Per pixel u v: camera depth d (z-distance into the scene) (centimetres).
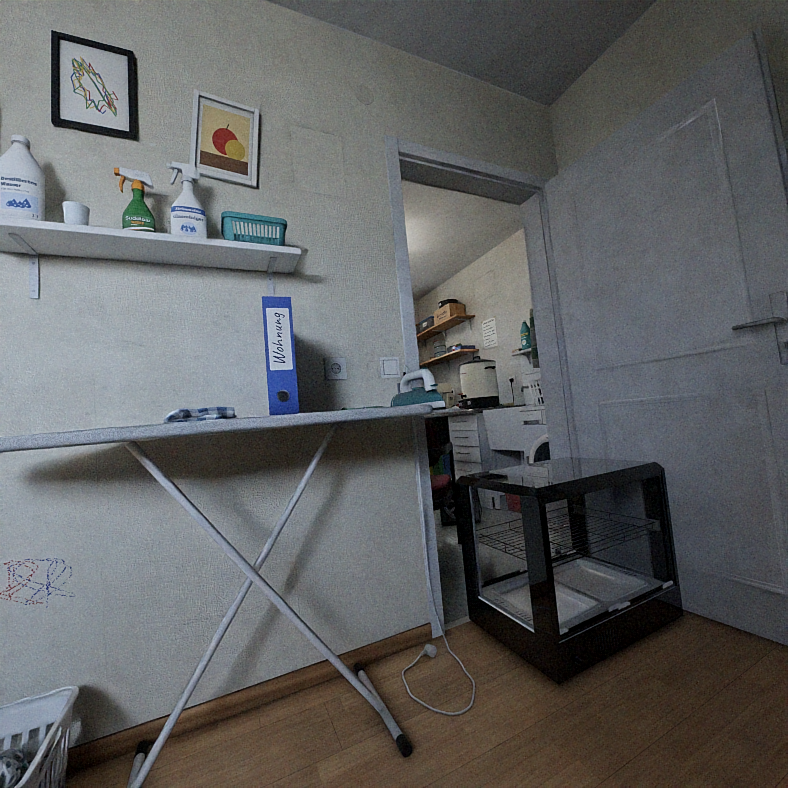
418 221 310.9
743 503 123.8
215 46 129.6
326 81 146.7
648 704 99.6
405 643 135.0
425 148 162.8
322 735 99.9
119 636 101.8
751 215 118.2
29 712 88.0
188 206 110.8
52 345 102.3
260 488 121.2
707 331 130.7
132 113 114.6
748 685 102.1
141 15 120.3
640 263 149.6
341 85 149.3
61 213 106.1
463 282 423.1
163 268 115.9
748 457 122.1
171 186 119.2
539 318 197.4
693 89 129.9
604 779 80.6
